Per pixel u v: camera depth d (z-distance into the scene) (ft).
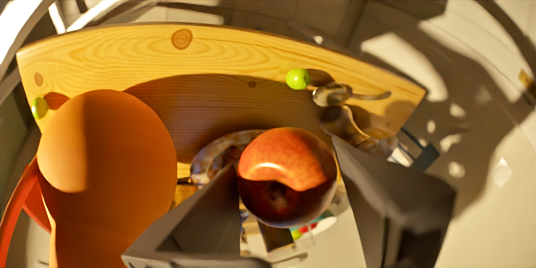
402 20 2.146
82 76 0.453
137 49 0.493
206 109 0.763
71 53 0.375
